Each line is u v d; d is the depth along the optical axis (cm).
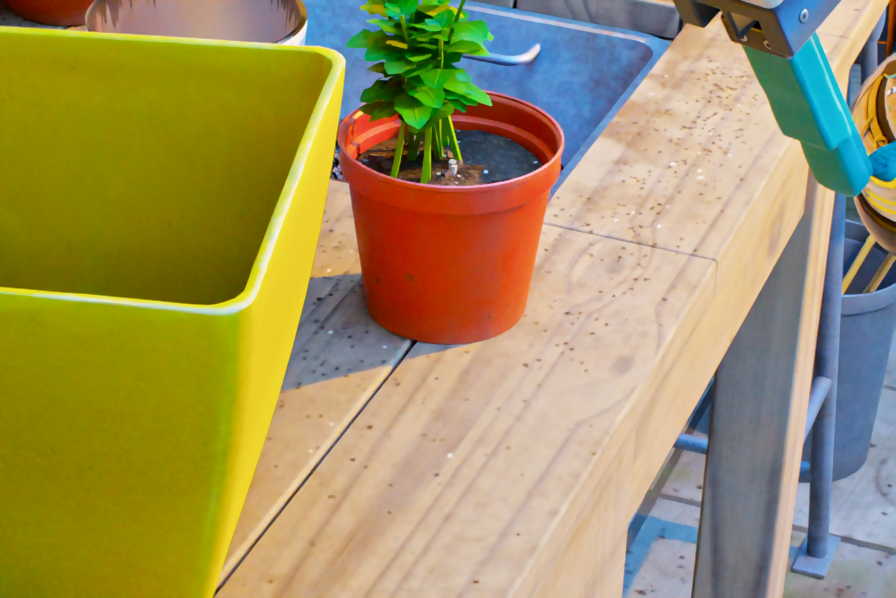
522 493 88.1
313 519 86.2
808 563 229.7
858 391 237.3
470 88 94.8
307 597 82.1
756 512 151.2
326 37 136.3
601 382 95.1
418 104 93.9
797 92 71.0
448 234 93.7
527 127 99.3
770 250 131.3
